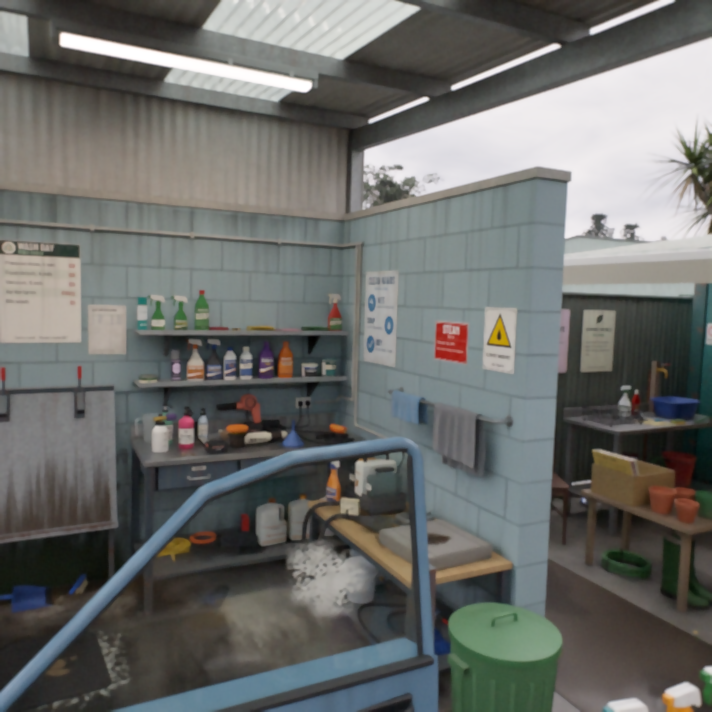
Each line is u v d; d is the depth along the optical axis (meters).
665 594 4.054
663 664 3.281
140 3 2.832
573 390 6.051
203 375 4.091
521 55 3.221
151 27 2.956
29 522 3.660
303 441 4.117
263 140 4.368
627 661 3.296
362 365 4.364
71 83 3.793
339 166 4.643
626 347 6.321
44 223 3.725
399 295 3.905
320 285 4.562
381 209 4.078
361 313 4.369
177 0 2.758
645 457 6.032
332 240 4.573
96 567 4.040
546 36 2.682
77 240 3.828
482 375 3.180
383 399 4.101
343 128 4.592
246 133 4.302
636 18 2.424
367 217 4.274
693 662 3.310
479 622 2.535
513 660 2.318
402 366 3.882
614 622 3.695
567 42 2.737
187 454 3.698
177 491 4.230
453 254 3.392
